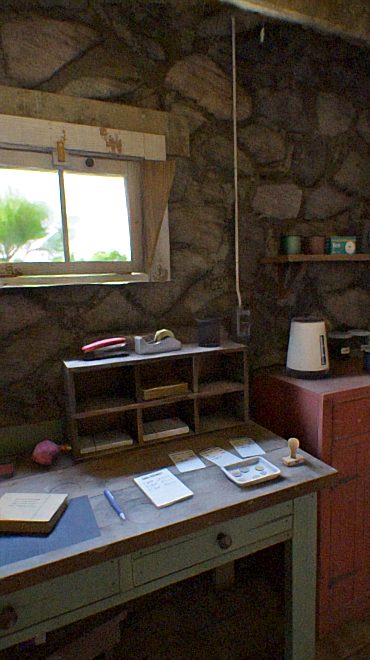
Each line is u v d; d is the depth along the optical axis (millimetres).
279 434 1471
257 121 1529
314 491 1023
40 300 1267
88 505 931
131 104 1314
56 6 1184
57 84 1224
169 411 1428
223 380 1432
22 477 1079
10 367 1232
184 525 865
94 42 1244
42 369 1293
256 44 1474
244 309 1593
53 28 1180
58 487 1018
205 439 1290
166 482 1009
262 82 1504
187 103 1405
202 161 1458
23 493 944
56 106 1195
